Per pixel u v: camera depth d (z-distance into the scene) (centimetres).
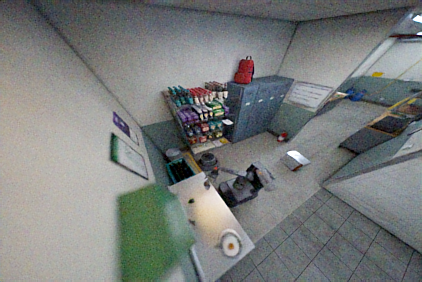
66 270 24.1
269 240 150.6
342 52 154.4
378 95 478.4
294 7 109.6
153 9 101.9
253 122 259.4
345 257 138.1
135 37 109.2
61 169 34.5
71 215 30.3
